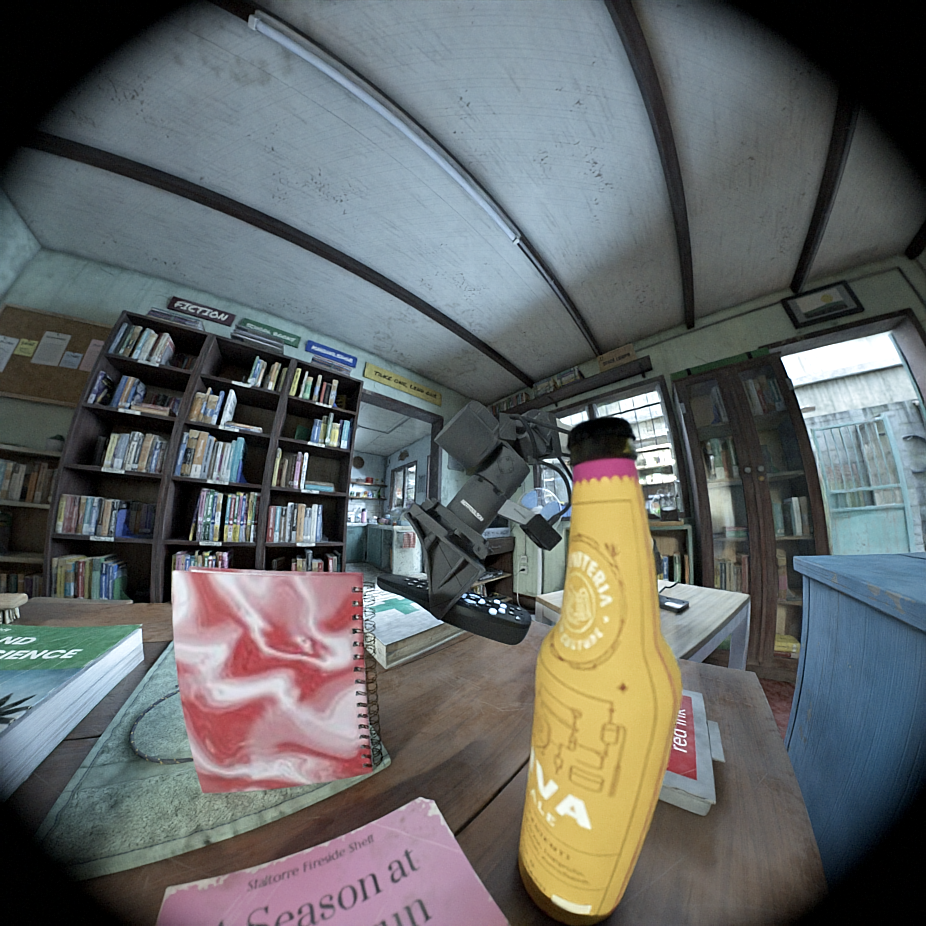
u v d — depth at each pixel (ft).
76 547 1.624
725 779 0.209
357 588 0.398
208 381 2.939
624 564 0.203
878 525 2.960
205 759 0.209
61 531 1.346
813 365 5.442
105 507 1.792
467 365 6.818
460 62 0.891
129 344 1.980
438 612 0.715
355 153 1.734
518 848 0.194
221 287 3.244
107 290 1.910
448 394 8.081
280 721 0.288
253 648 0.301
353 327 5.076
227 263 2.814
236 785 0.216
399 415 10.376
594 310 4.407
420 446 13.440
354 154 1.744
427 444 12.838
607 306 4.235
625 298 3.935
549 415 0.976
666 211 2.119
